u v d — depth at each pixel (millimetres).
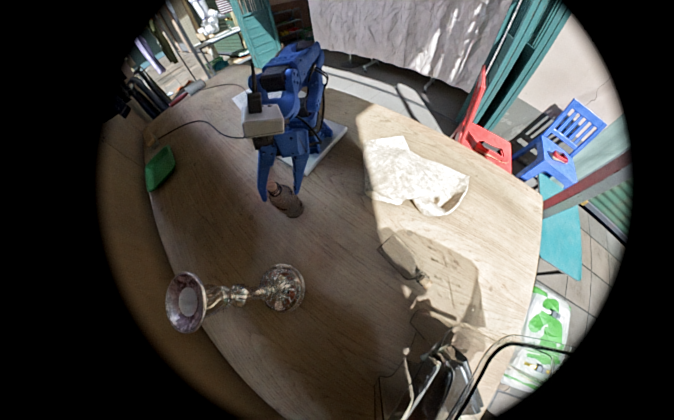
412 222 288
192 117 475
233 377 139
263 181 200
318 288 231
